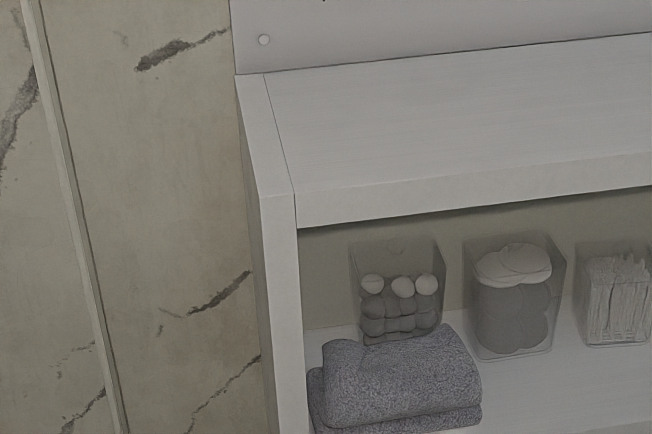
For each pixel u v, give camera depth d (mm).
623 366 1085
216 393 1207
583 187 832
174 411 1212
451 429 1017
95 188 1023
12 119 900
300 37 956
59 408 1100
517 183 819
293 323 860
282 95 930
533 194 828
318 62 974
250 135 867
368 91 931
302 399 912
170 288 1109
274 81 956
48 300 1017
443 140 849
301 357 883
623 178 834
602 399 1045
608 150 826
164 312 1126
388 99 916
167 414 1213
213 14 940
